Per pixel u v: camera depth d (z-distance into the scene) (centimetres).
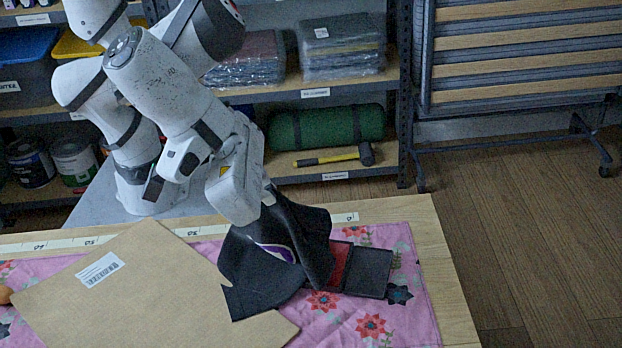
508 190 228.0
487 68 198.8
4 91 200.7
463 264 199.9
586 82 204.6
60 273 106.4
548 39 193.6
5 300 100.7
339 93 205.4
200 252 108.7
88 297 101.5
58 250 112.2
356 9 219.5
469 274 196.2
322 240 97.0
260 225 95.0
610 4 187.4
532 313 182.0
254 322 94.6
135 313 97.9
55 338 95.1
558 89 205.7
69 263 109.0
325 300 97.6
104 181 153.0
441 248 105.1
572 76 204.8
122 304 99.5
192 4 79.0
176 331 94.4
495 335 176.7
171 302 99.1
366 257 104.1
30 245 113.9
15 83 199.0
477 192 228.5
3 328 98.1
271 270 103.1
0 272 108.6
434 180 236.2
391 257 102.9
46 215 237.2
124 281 103.8
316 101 242.7
